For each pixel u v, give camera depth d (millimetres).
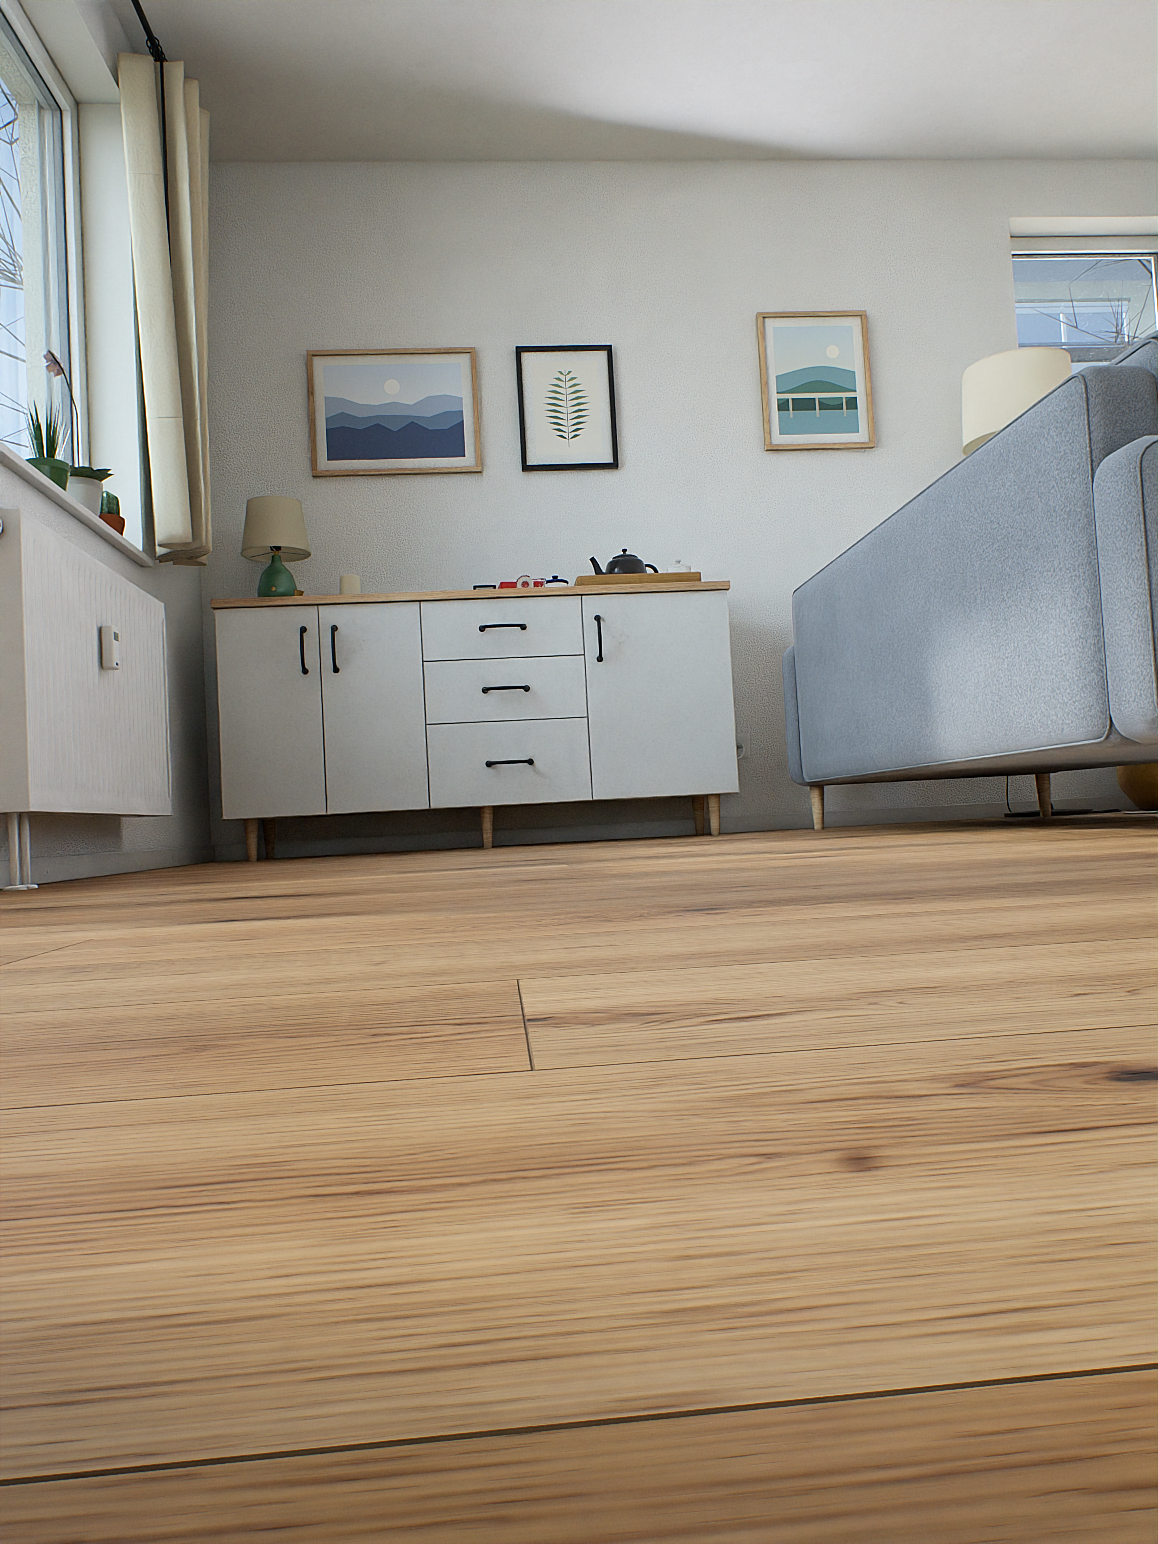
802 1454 123
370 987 509
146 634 2754
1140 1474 116
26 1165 252
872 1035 343
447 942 691
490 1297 168
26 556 2047
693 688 3517
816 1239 183
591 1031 374
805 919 713
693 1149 236
